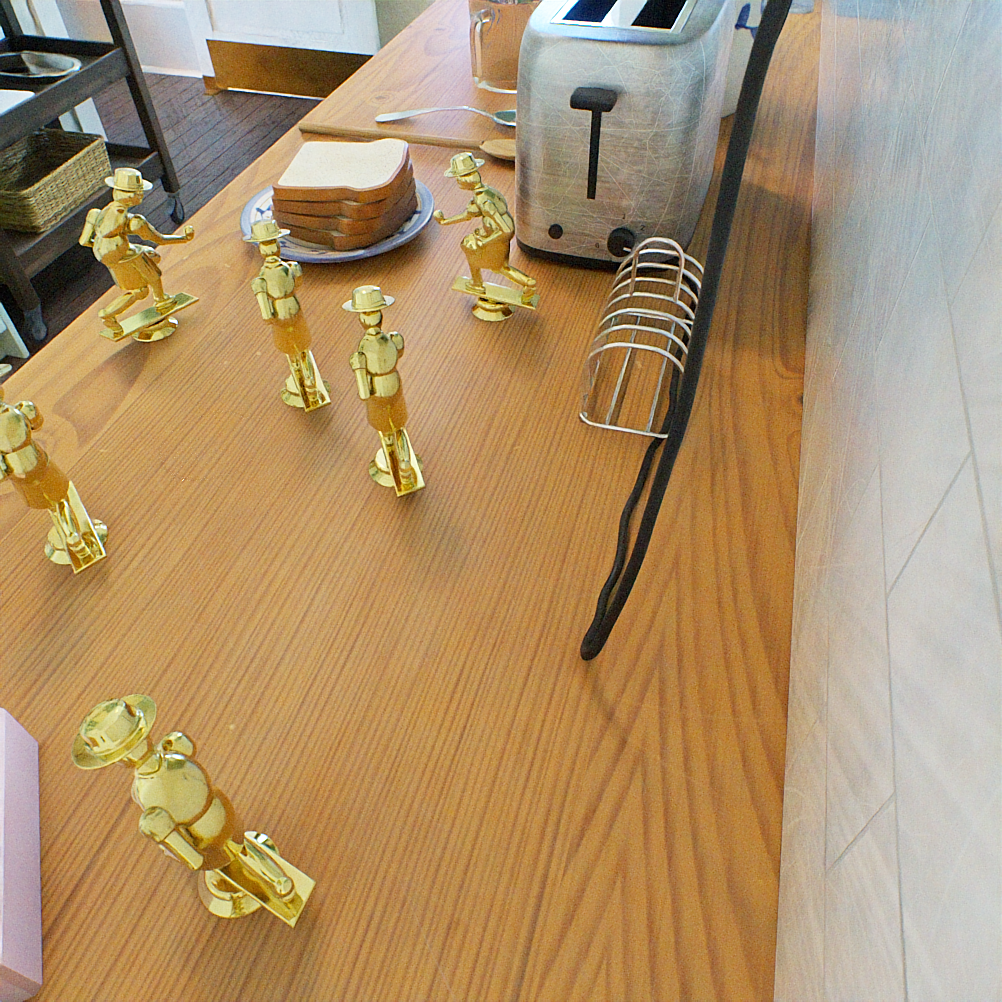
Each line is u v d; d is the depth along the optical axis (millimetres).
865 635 308
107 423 596
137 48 3592
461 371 633
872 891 245
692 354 278
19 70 2258
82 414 603
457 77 1070
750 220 793
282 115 3277
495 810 393
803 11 1233
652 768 407
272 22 3187
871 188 493
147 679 446
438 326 676
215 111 3315
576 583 488
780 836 383
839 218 604
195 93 3455
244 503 538
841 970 258
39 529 524
